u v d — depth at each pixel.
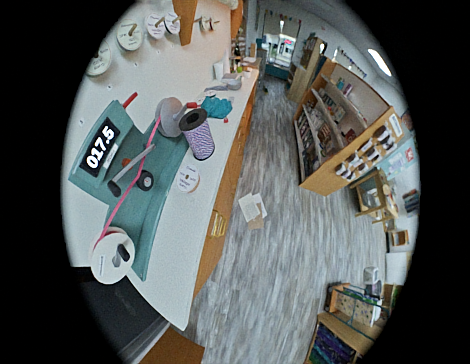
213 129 0.365
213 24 0.273
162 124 0.191
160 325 0.468
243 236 1.064
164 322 0.534
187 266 0.198
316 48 0.991
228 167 0.518
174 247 0.210
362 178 1.102
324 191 1.177
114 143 0.072
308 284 0.841
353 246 0.950
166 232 0.222
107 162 0.065
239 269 0.933
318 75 0.894
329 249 0.982
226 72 0.592
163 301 0.151
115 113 0.059
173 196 0.260
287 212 1.177
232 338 0.616
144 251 0.179
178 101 0.220
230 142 0.344
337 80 0.669
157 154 0.235
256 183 1.304
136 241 0.178
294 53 2.311
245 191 1.257
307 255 0.978
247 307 0.776
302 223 1.127
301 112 1.522
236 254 0.991
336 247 0.982
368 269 0.656
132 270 0.159
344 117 0.673
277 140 1.627
